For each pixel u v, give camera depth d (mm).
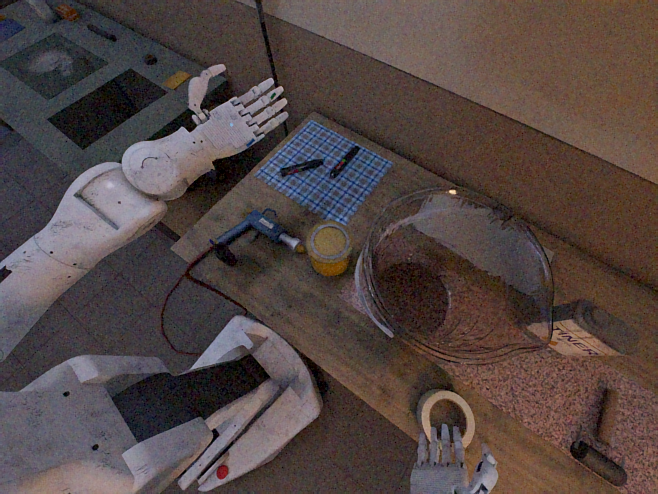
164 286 1538
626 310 645
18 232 1672
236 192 775
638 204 549
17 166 1887
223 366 704
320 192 776
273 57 843
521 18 439
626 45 392
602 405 551
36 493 211
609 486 505
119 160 899
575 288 666
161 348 1401
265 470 1196
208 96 1045
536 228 735
